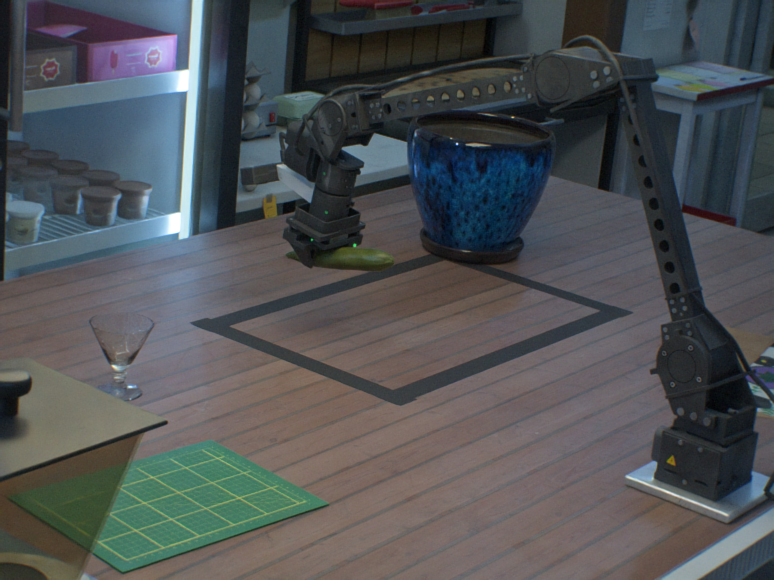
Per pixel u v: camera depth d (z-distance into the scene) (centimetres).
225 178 331.8
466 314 274.6
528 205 297.3
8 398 111.2
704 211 517.0
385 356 253.2
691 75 490.5
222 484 206.3
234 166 332.8
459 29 488.5
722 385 218.8
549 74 218.5
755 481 219.7
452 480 214.2
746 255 321.8
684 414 214.2
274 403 232.2
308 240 253.8
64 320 254.6
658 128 215.3
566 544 200.4
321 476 211.7
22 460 105.9
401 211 327.7
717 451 211.1
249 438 220.4
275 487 206.9
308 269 288.6
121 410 114.7
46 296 263.7
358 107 242.6
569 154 497.1
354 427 227.1
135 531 192.7
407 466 216.9
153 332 253.4
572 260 308.1
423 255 302.3
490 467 219.1
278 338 256.0
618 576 194.1
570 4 469.3
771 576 342.6
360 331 262.3
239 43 324.5
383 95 437.1
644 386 251.7
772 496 213.3
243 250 295.1
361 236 257.8
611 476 220.0
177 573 184.9
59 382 118.2
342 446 220.9
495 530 202.1
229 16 320.8
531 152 291.5
